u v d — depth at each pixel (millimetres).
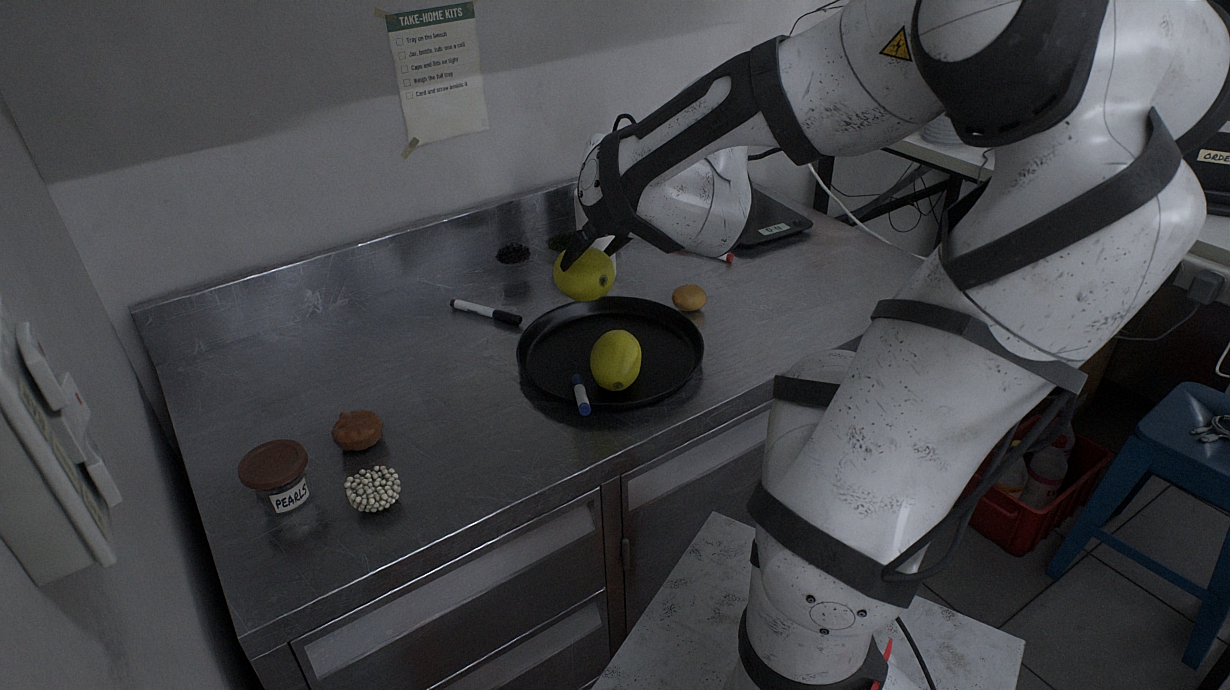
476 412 1070
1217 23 431
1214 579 1531
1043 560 1866
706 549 962
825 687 659
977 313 442
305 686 874
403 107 1255
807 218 1488
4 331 333
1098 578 1818
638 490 1073
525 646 1101
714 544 968
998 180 445
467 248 1404
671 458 1065
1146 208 388
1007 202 433
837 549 482
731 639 857
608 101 1474
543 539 1006
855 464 496
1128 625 1713
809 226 1463
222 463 1003
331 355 1196
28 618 333
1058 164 412
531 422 1049
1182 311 1998
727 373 1123
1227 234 1208
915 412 478
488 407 1078
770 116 597
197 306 1182
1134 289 410
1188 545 1887
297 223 1249
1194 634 1596
